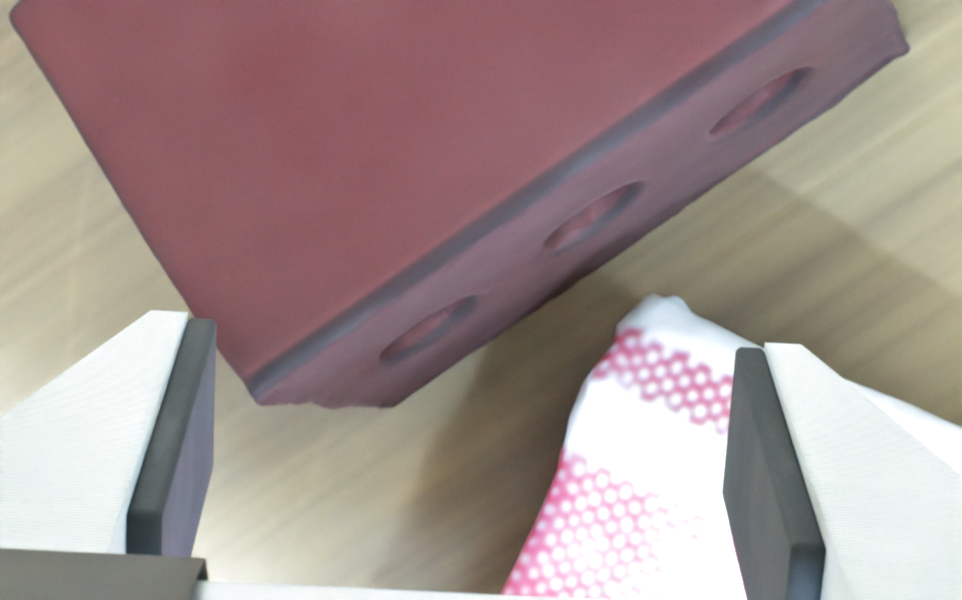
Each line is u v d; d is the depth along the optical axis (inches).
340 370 10.36
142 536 5.49
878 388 11.29
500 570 11.64
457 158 9.70
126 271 12.14
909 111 11.33
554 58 9.64
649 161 10.17
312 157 9.82
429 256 9.70
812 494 5.76
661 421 10.68
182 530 5.99
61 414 5.89
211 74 9.94
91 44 10.08
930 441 10.69
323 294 9.79
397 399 11.66
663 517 10.67
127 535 5.49
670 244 11.54
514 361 11.68
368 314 9.76
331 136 9.81
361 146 9.79
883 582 5.25
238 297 9.87
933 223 11.28
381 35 9.80
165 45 10.00
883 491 5.73
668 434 10.67
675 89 9.53
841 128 11.40
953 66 11.30
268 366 9.82
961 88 11.29
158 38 10.01
